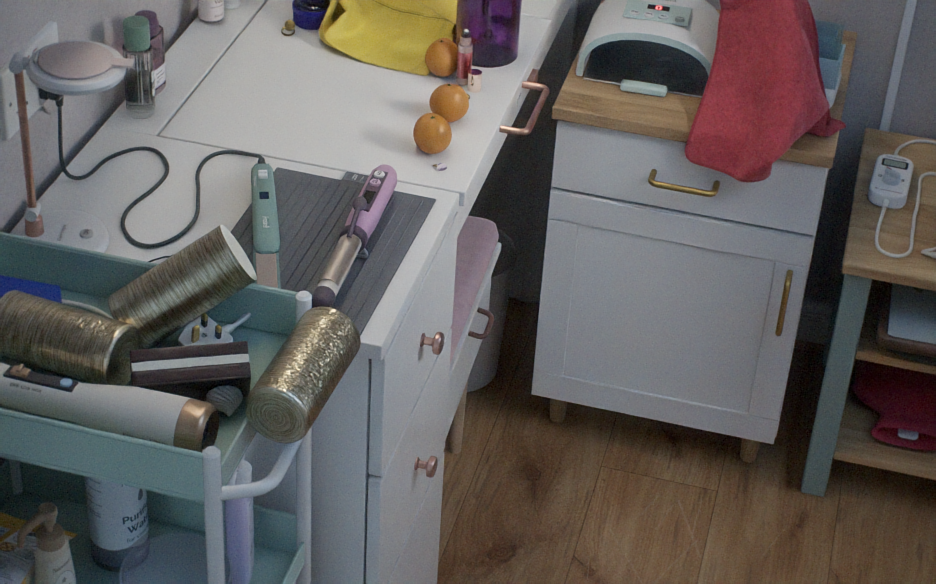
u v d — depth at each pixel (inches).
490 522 113.15
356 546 85.65
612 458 118.81
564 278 112.27
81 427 68.47
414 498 91.74
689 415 115.63
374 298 80.59
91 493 80.58
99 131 91.24
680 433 121.31
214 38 99.98
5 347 73.82
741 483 117.50
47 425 68.90
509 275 119.47
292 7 101.37
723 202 106.62
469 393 123.53
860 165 115.09
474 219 108.80
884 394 116.87
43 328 73.03
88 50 77.89
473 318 104.13
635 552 111.67
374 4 102.62
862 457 114.44
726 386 113.88
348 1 100.95
